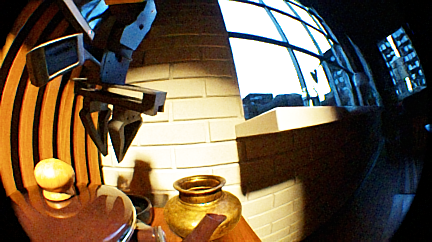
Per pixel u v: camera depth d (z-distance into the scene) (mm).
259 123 239
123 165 324
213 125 387
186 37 447
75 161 180
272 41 643
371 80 1258
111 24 75
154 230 65
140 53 407
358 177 457
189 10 500
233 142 395
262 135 404
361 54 1511
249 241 139
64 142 146
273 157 399
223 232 130
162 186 331
